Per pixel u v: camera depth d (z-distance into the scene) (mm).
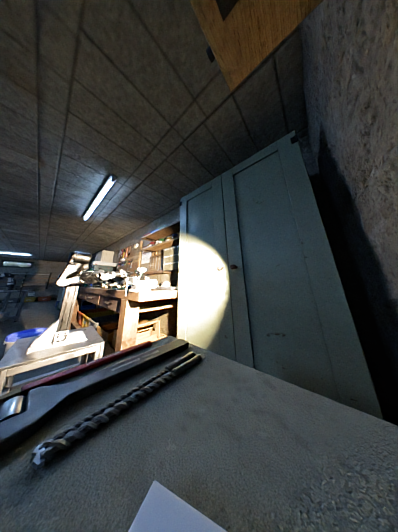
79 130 915
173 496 64
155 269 1803
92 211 1883
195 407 121
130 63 637
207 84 705
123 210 1920
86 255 885
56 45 588
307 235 517
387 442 94
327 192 818
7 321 2596
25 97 752
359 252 531
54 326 839
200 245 888
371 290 530
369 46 252
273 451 90
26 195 1587
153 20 533
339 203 611
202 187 983
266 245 616
